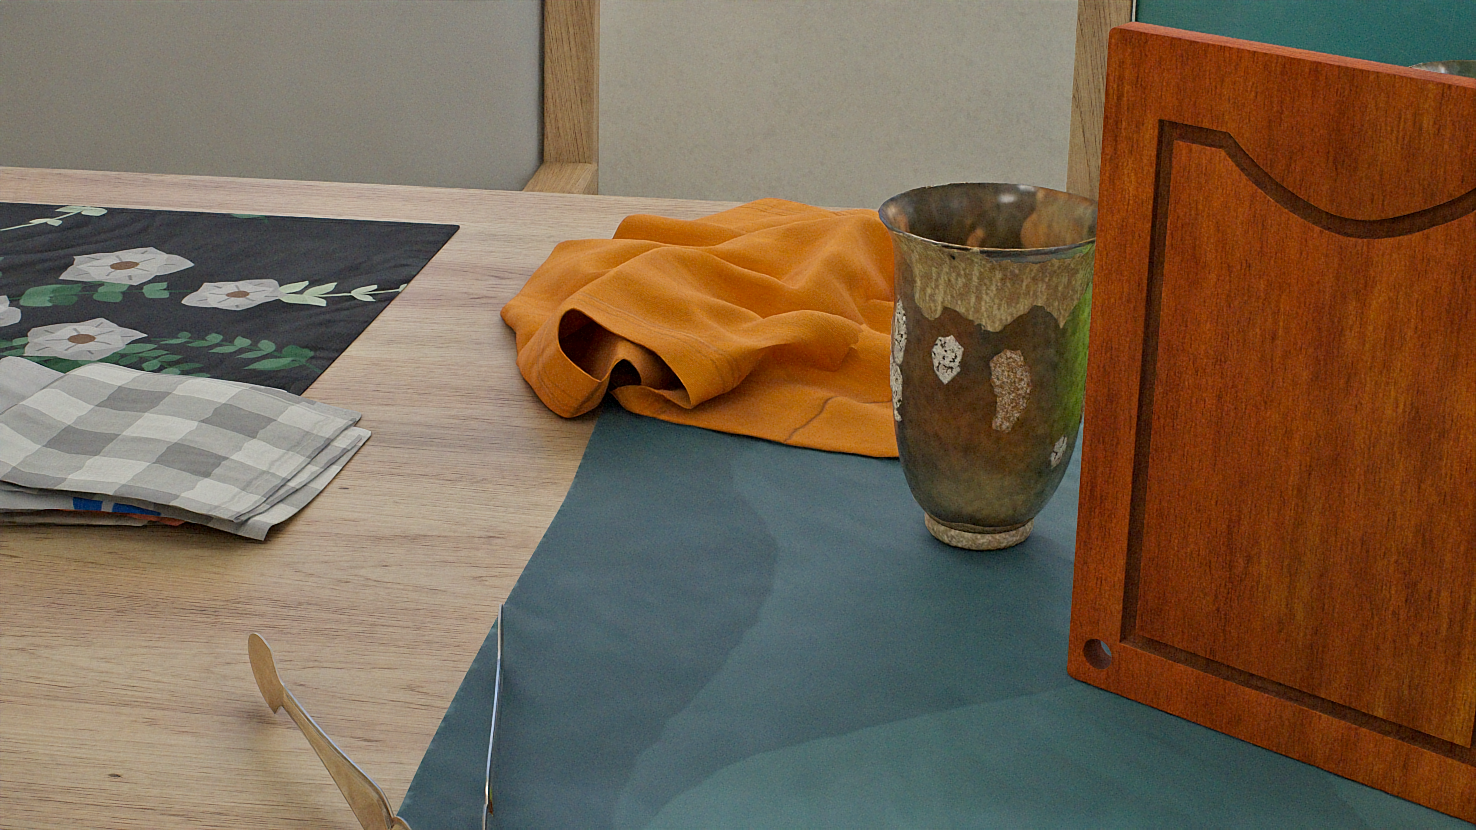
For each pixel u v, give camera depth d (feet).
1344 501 2.056
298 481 2.752
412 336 3.280
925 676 2.324
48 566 2.557
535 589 2.507
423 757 2.166
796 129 6.405
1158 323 2.146
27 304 3.394
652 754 2.175
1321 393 2.041
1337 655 2.105
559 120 5.318
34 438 2.733
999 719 2.242
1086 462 2.233
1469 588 1.997
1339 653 2.103
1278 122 1.995
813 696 2.284
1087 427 2.220
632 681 2.311
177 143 5.372
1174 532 2.187
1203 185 2.062
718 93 6.404
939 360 2.479
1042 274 2.425
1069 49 6.204
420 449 2.885
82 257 3.610
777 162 6.449
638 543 2.620
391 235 3.727
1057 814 2.077
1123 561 2.236
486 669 2.332
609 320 2.999
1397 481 2.015
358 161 5.338
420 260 3.604
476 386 3.094
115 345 3.229
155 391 2.910
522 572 2.547
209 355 3.193
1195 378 2.124
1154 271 2.133
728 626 2.426
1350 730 2.117
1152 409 2.177
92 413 2.835
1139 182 2.105
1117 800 2.100
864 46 6.290
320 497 2.742
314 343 3.241
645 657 2.359
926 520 2.636
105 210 3.854
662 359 2.960
